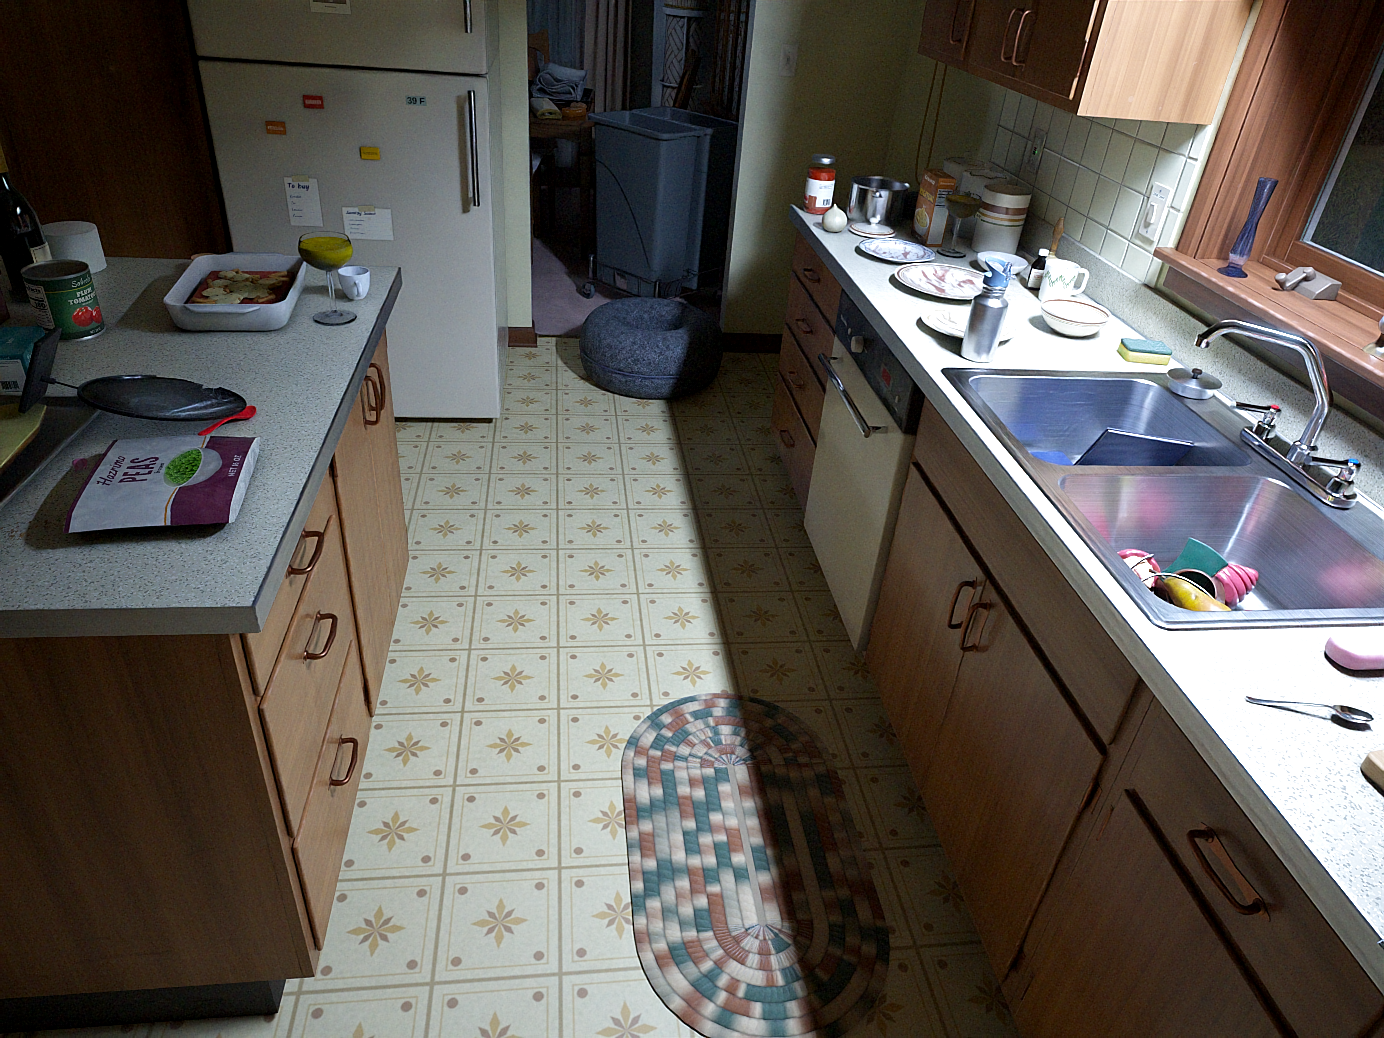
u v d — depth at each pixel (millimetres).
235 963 1512
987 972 1774
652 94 6602
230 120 2793
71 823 1297
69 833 1307
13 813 1273
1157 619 1220
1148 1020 1211
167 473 1253
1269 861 1005
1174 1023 1160
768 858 1943
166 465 1271
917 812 2089
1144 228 2171
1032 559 1507
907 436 2033
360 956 1701
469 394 3373
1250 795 999
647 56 6465
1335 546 1479
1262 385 1799
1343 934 880
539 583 2689
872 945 1793
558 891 1848
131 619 1090
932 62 3421
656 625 2571
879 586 2254
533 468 3239
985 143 3002
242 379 1605
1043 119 2629
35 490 1271
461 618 2530
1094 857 1334
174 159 3008
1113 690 1288
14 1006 1501
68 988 1493
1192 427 1813
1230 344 1884
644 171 4134
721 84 5502
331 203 2958
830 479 2567
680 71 6138
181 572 1147
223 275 1902
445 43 2756
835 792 2108
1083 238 2432
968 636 1746
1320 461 1488
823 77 3700
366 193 2956
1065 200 2517
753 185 3895
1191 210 2007
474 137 2852
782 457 3170
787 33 3596
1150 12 1826
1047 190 2610
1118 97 1908
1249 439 1695
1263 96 1842
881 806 2096
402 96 2818
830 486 2567
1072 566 1346
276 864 1396
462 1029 1605
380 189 2954
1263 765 1014
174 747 1246
